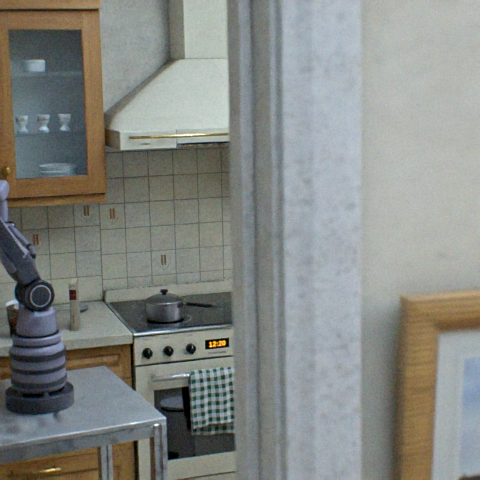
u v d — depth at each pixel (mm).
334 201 863
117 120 3999
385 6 872
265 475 938
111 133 4021
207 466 4051
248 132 899
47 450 2781
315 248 865
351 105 853
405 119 894
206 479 4063
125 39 4308
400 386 905
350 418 898
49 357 2966
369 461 935
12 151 3920
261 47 868
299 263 869
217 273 4583
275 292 881
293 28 837
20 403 2963
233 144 921
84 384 3237
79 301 4410
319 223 863
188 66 4115
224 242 4570
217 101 4041
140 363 3906
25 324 2967
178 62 4153
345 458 903
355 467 907
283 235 866
